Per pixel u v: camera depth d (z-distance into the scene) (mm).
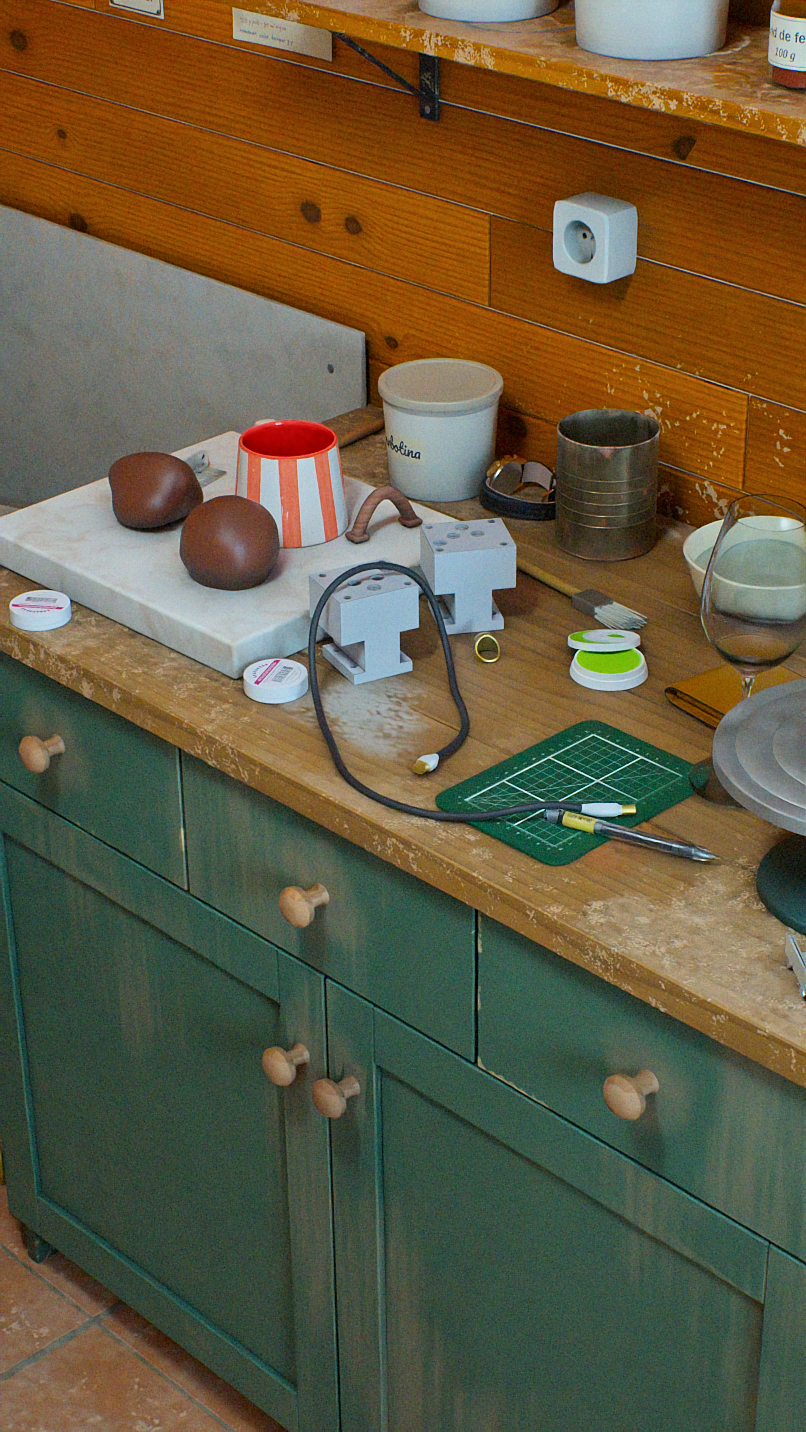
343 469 2391
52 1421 2390
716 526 2123
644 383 2256
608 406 2300
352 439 2440
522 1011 1796
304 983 1993
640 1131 1745
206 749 1950
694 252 2158
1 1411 2402
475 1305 1988
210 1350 2332
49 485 3004
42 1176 2477
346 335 2504
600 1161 1791
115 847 2135
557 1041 1778
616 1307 1850
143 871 2115
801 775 1648
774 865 1737
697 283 2168
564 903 1722
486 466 2323
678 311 2196
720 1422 1807
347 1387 2170
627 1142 1760
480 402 2273
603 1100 1763
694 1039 1668
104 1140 2353
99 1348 2476
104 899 2193
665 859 1770
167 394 2763
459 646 2063
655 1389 1851
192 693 1996
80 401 2893
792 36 1816
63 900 2248
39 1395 2420
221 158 2582
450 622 2079
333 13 2091
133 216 2728
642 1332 1838
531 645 2063
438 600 2117
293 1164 2104
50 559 2145
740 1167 1680
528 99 2237
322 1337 2171
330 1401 2200
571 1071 1779
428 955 1856
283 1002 2026
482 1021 1836
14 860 2289
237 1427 2380
